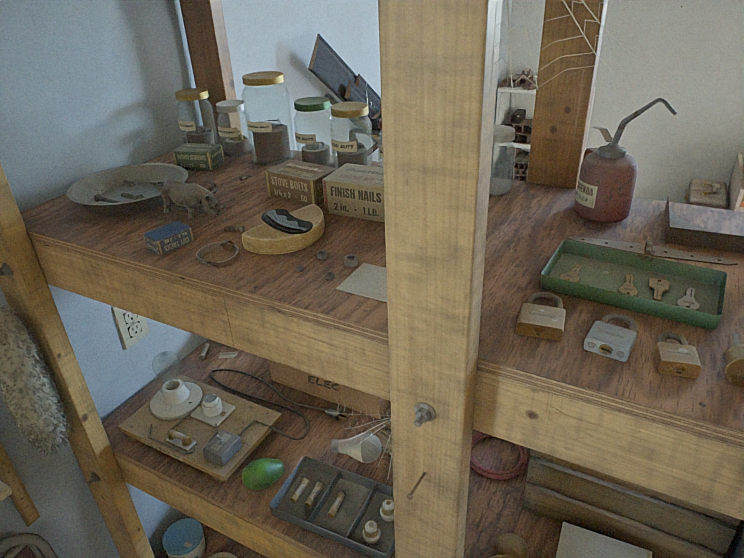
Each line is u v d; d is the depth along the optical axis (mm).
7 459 1082
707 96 3092
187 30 1239
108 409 1305
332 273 753
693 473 538
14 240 920
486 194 495
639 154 3398
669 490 561
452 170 469
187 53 1290
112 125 1158
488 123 456
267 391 1337
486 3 397
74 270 923
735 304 663
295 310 705
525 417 607
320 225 851
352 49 1904
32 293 967
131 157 1215
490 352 605
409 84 452
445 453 639
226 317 782
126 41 1145
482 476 1098
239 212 962
